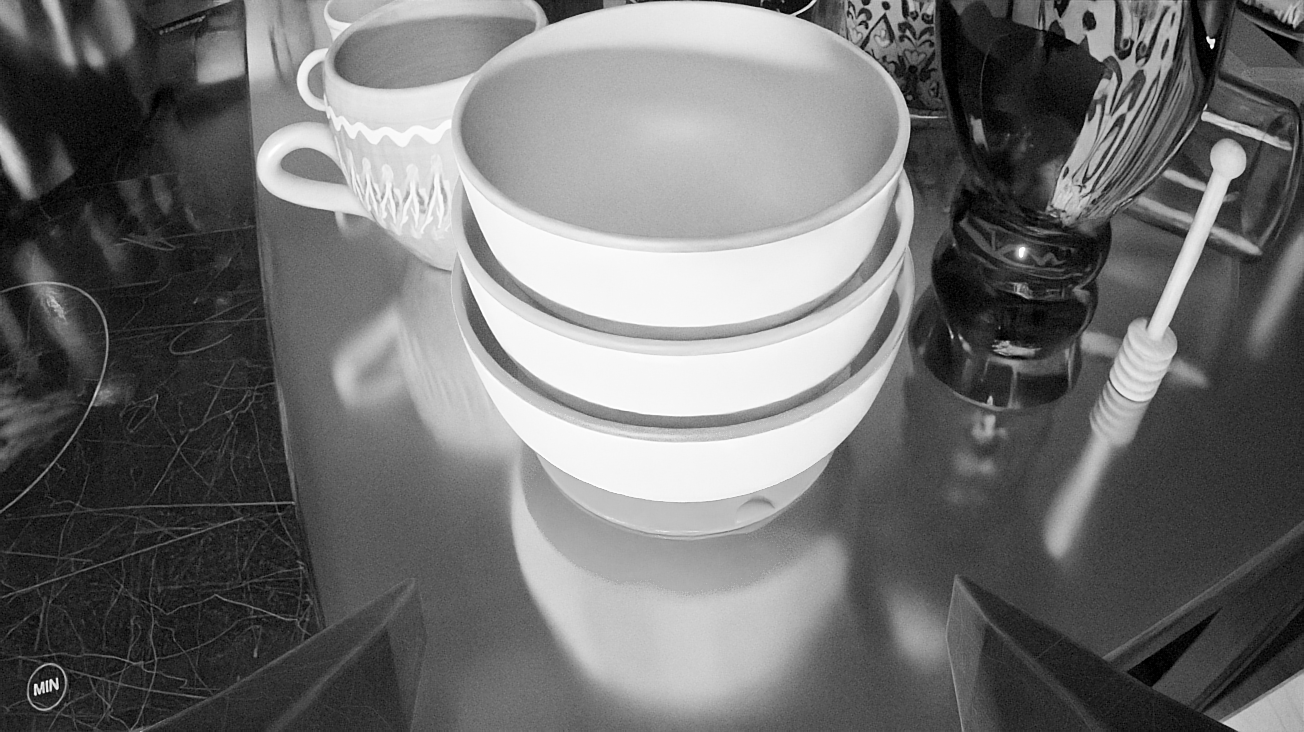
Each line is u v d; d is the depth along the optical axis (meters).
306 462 0.315
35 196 0.415
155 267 0.384
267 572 0.280
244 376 0.336
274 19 0.557
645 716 0.252
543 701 0.256
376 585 0.282
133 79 0.446
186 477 0.305
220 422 0.322
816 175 0.279
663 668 0.261
